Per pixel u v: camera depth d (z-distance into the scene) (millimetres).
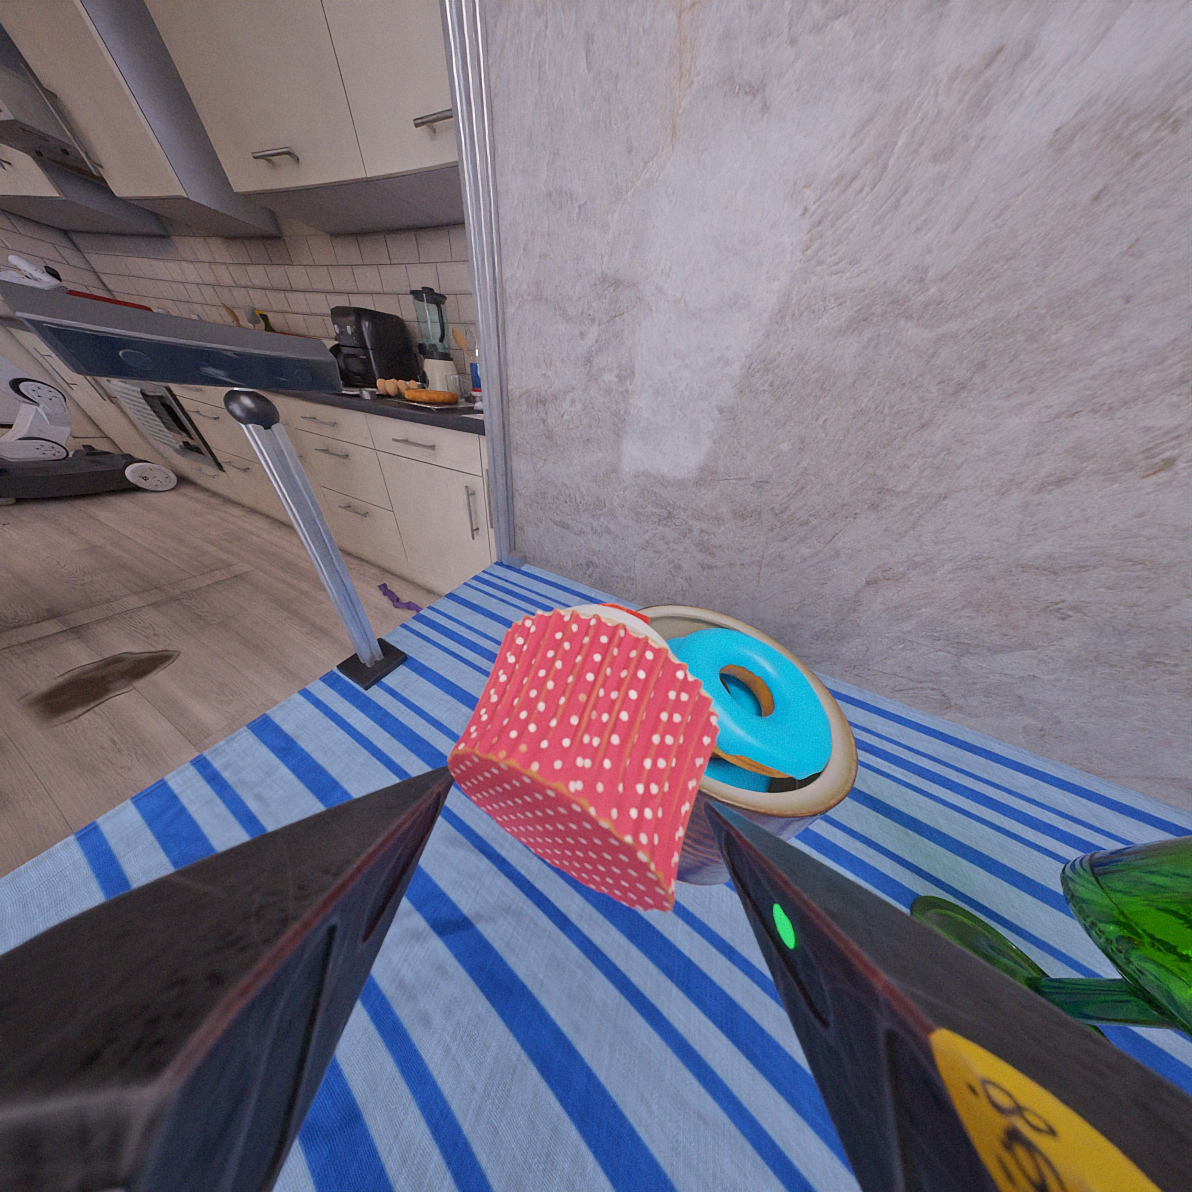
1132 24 216
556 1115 188
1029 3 223
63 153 1739
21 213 2582
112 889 252
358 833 53
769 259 296
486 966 220
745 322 320
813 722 188
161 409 2053
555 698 65
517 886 250
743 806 164
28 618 1395
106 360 196
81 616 1410
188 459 2439
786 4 252
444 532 1351
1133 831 330
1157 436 259
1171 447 259
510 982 216
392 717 356
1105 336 249
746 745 174
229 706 1088
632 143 309
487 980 216
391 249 1490
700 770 73
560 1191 177
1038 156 234
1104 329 248
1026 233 244
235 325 2346
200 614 1440
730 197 293
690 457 400
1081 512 286
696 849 204
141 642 1303
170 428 2152
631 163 314
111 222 2220
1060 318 252
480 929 232
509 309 429
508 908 240
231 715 1062
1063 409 267
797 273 292
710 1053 204
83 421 2971
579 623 77
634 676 69
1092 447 270
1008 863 295
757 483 377
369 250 1548
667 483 429
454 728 348
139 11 1415
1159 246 232
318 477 1656
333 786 299
